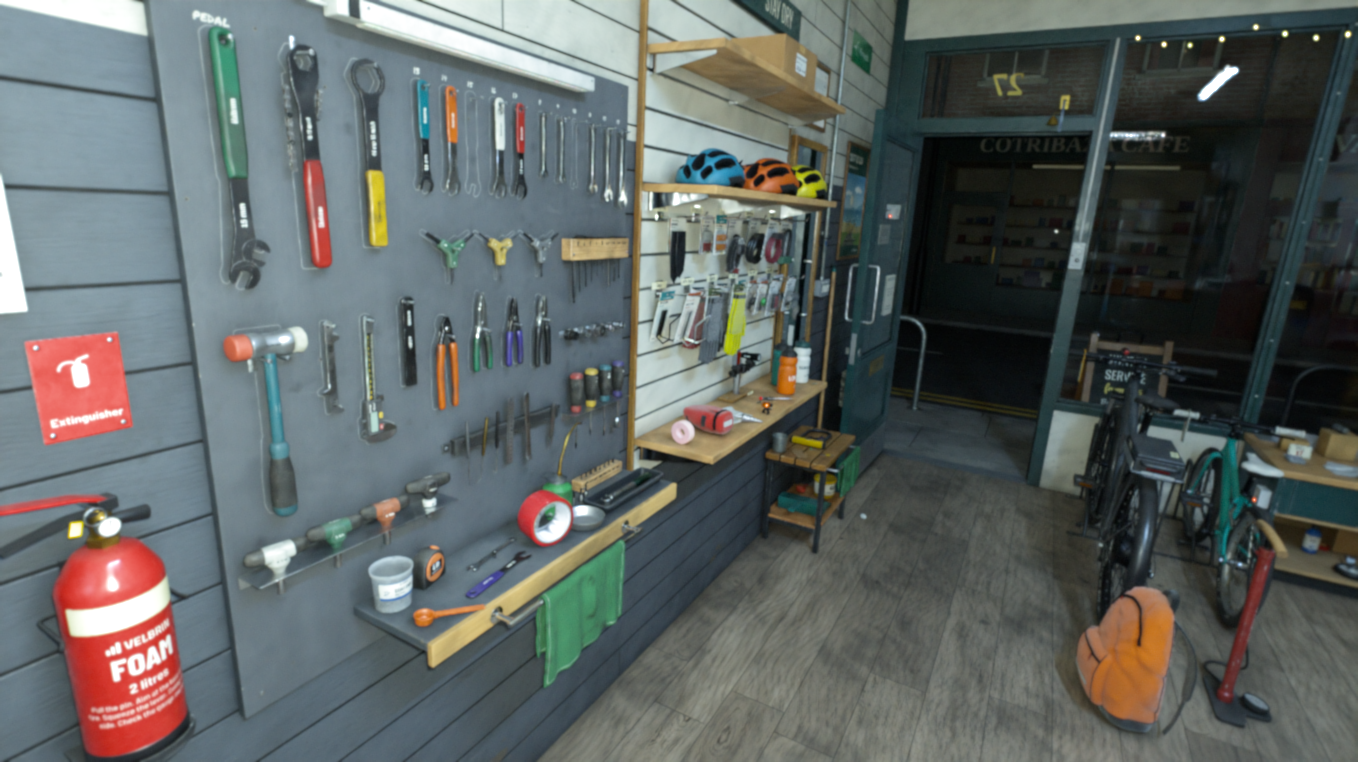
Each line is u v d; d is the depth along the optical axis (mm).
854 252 3967
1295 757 2028
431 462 1332
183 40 855
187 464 957
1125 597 2193
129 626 821
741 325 2319
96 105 804
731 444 2013
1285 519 3497
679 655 2351
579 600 1405
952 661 2394
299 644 1138
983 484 4066
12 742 831
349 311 1121
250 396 1000
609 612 1527
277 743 1153
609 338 1817
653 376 2065
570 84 1460
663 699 2134
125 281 858
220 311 945
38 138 764
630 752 1919
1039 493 3971
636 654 2308
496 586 1308
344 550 1118
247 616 1050
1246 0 3204
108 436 868
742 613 2618
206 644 1020
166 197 882
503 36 1344
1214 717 2180
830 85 3135
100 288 836
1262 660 2491
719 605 2664
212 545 1004
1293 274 3317
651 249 1935
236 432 991
